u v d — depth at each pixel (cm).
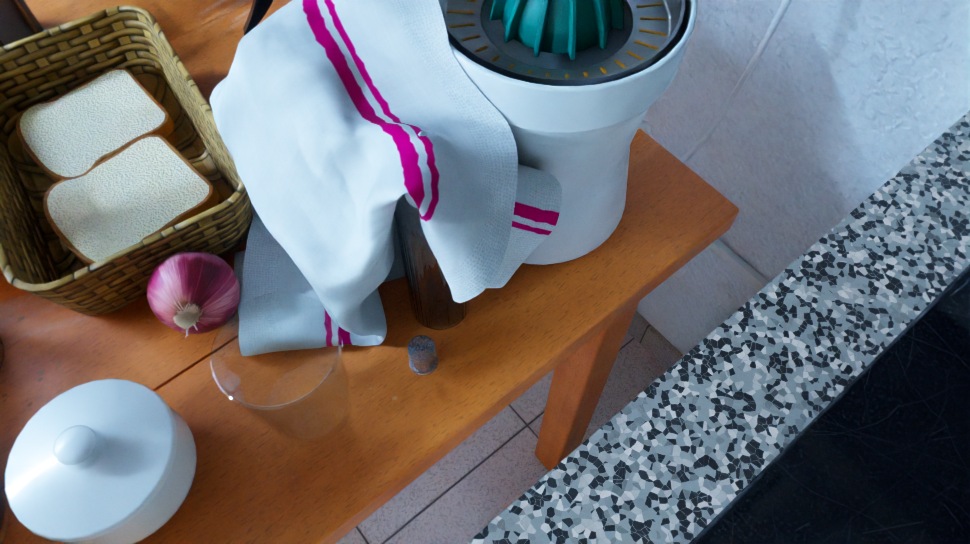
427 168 34.8
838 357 32.8
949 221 36.9
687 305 113.3
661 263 54.3
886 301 34.4
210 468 45.9
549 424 103.6
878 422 30.6
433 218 34.8
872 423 30.5
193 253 47.8
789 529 28.2
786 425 31.1
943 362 32.1
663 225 56.1
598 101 37.3
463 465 120.1
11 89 58.1
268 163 42.2
